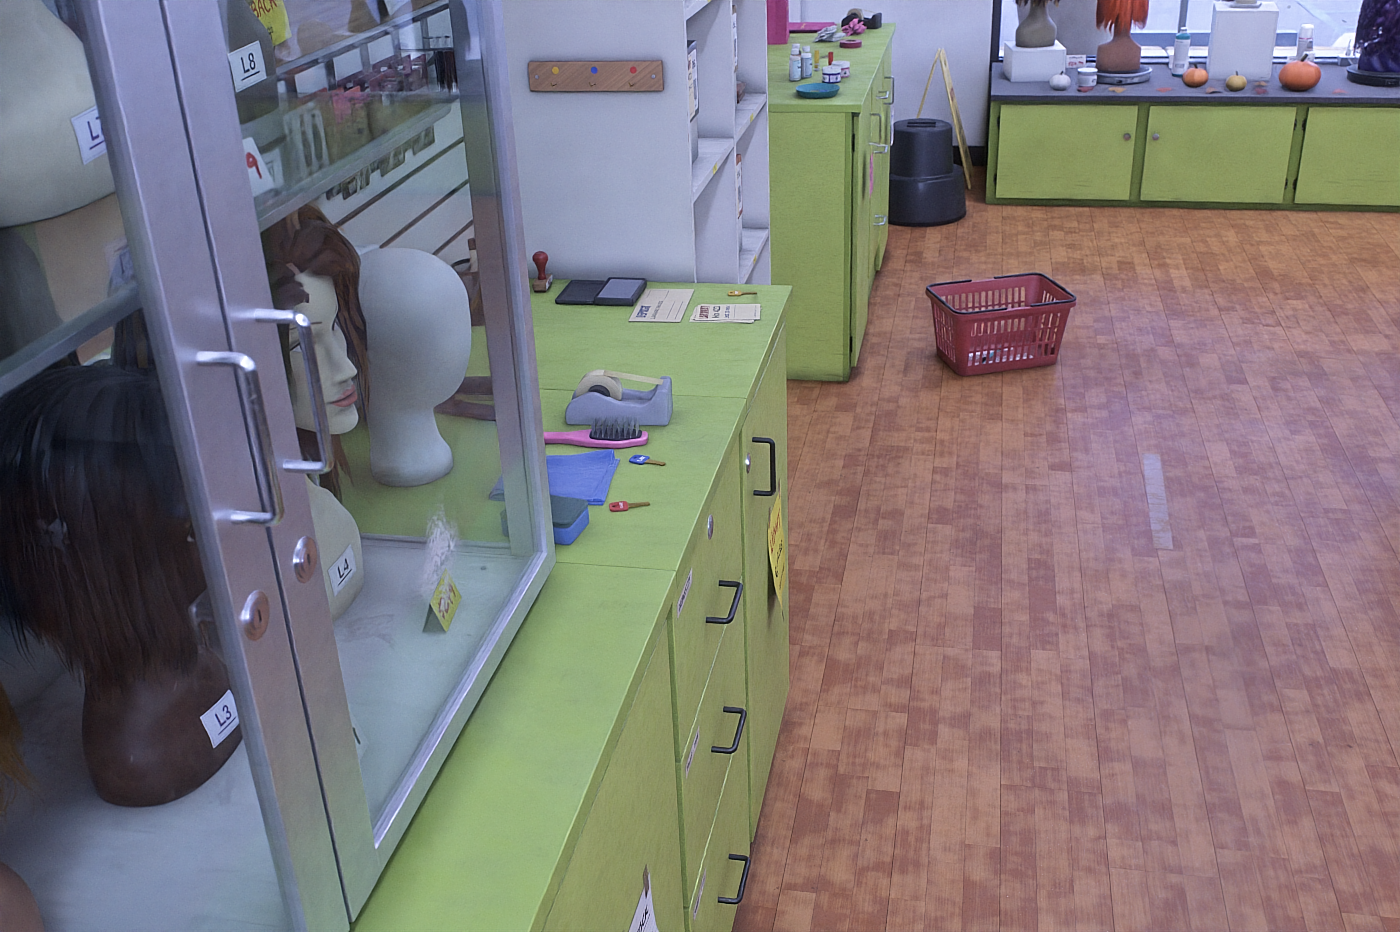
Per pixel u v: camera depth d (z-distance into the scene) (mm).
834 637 3141
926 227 5932
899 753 2759
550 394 2076
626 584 1574
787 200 4225
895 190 5926
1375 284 5079
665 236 2485
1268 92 5805
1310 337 4640
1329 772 2649
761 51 3181
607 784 1373
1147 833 2521
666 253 2500
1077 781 2659
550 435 1918
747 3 3139
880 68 4829
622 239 2505
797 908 2391
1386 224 5724
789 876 2462
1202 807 2577
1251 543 3437
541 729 1338
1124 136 5915
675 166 2422
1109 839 2511
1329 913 2324
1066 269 5365
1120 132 5937
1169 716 2828
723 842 2117
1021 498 3700
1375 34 5773
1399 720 2782
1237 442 3949
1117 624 3139
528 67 2383
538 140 2452
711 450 1879
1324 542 3426
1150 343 4648
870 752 2766
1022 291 5160
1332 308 4875
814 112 4087
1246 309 4900
